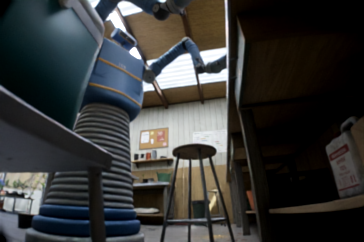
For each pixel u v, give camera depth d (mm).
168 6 730
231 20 623
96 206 269
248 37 541
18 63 218
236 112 1208
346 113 894
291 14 548
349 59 609
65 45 308
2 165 305
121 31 1418
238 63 728
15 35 212
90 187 279
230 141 1689
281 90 797
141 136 4894
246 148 972
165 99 4944
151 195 4143
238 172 1873
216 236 1681
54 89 280
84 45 361
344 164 581
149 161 4406
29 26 234
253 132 978
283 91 804
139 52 3425
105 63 1181
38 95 249
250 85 766
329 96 820
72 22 327
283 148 1539
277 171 2462
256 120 1317
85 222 686
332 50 579
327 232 1158
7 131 166
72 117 316
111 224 735
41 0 253
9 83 205
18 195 3996
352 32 483
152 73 1549
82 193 770
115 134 1008
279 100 875
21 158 255
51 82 275
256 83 754
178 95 4848
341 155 597
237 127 1418
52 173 1763
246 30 556
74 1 331
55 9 284
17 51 216
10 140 189
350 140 547
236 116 1258
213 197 3824
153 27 3055
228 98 1052
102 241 253
